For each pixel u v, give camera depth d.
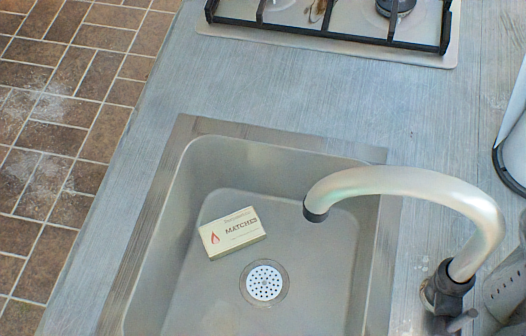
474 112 0.845
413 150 0.813
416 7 0.959
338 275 0.872
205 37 0.959
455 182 0.457
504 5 0.965
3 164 1.936
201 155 0.875
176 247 0.852
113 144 1.960
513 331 0.555
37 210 1.830
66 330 0.694
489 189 0.772
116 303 0.707
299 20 0.961
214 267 0.889
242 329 0.834
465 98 0.860
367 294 0.698
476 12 0.959
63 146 1.966
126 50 2.205
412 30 0.935
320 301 0.851
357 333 0.707
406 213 0.758
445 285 0.615
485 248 0.518
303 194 0.923
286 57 0.924
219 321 0.842
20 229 1.795
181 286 0.875
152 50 2.198
